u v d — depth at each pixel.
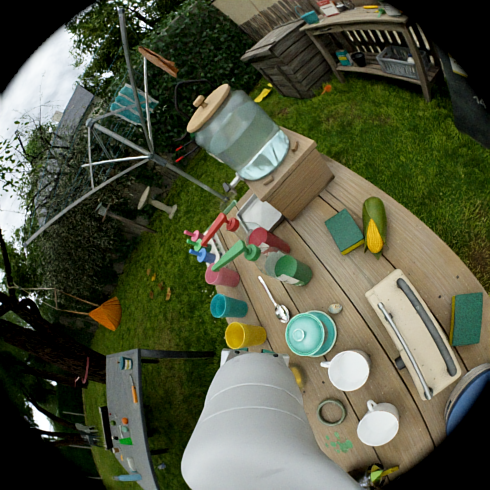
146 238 4.366
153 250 3.762
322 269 0.501
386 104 1.208
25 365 4.555
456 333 0.204
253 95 3.049
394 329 0.225
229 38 2.406
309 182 0.539
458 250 0.676
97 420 4.484
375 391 0.295
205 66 2.778
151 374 2.383
